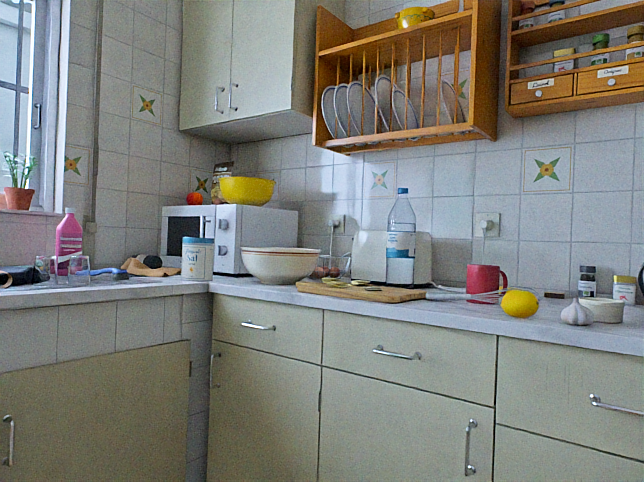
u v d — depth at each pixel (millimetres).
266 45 1713
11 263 1529
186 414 1403
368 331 1086
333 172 1906
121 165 1831
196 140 2123
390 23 1743
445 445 966
